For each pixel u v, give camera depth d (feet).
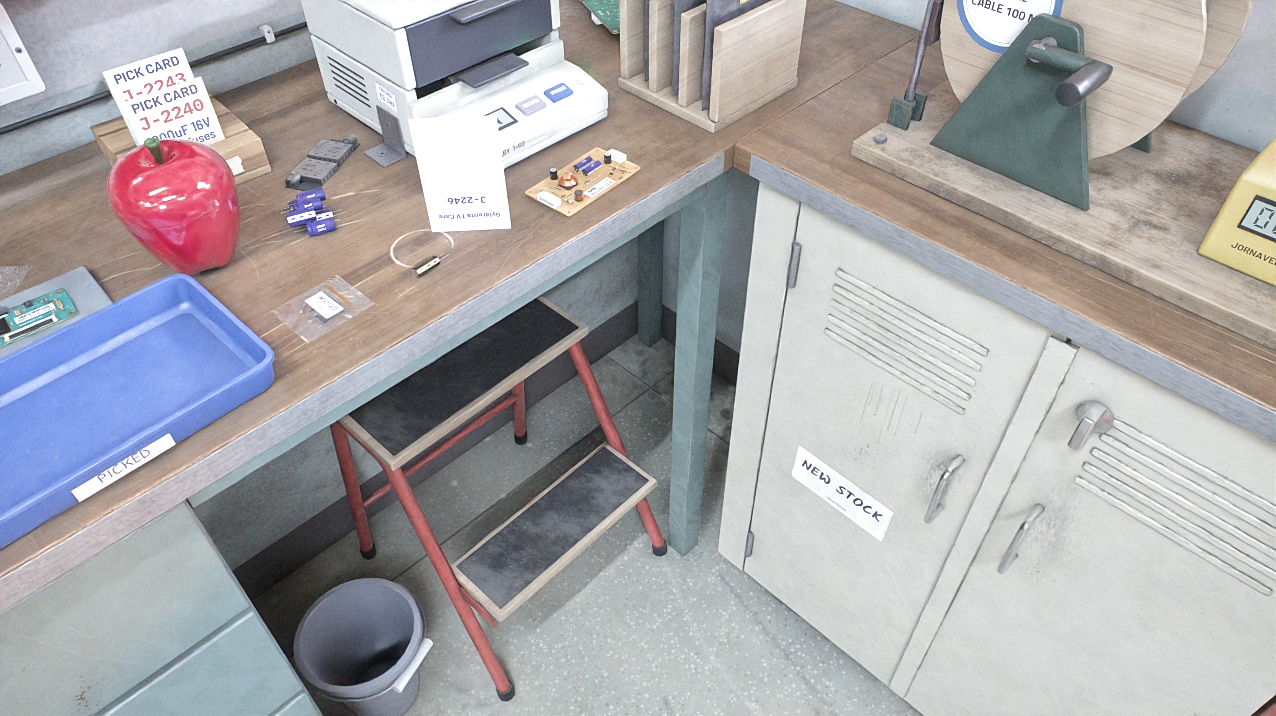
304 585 5.019
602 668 4.665
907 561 3.691
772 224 3.220
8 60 2.701
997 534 3.215
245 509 4.559
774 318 3.492
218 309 2.319
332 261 2.620
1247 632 2.654
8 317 2.380
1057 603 3.176
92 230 2.731
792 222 3.141
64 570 1.975
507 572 4.202
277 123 3.183
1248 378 2.271
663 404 5.995
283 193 2.870
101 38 2.979
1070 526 2.942
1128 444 2.612
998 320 2.717
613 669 4.661
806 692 4.570
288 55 3.483
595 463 4.667
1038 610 3.268
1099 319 2.432
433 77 2.814
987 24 2.663
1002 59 2.626
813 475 3.856
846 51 3.573
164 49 3.140
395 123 2.936
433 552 4.078
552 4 3.017
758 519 4.398
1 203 2.834
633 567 5.098
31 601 2.013
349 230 2.728
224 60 3.313
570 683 4.607
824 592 4.305
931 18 2.770
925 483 3.354
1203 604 2.717
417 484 5.506
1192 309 2.440
